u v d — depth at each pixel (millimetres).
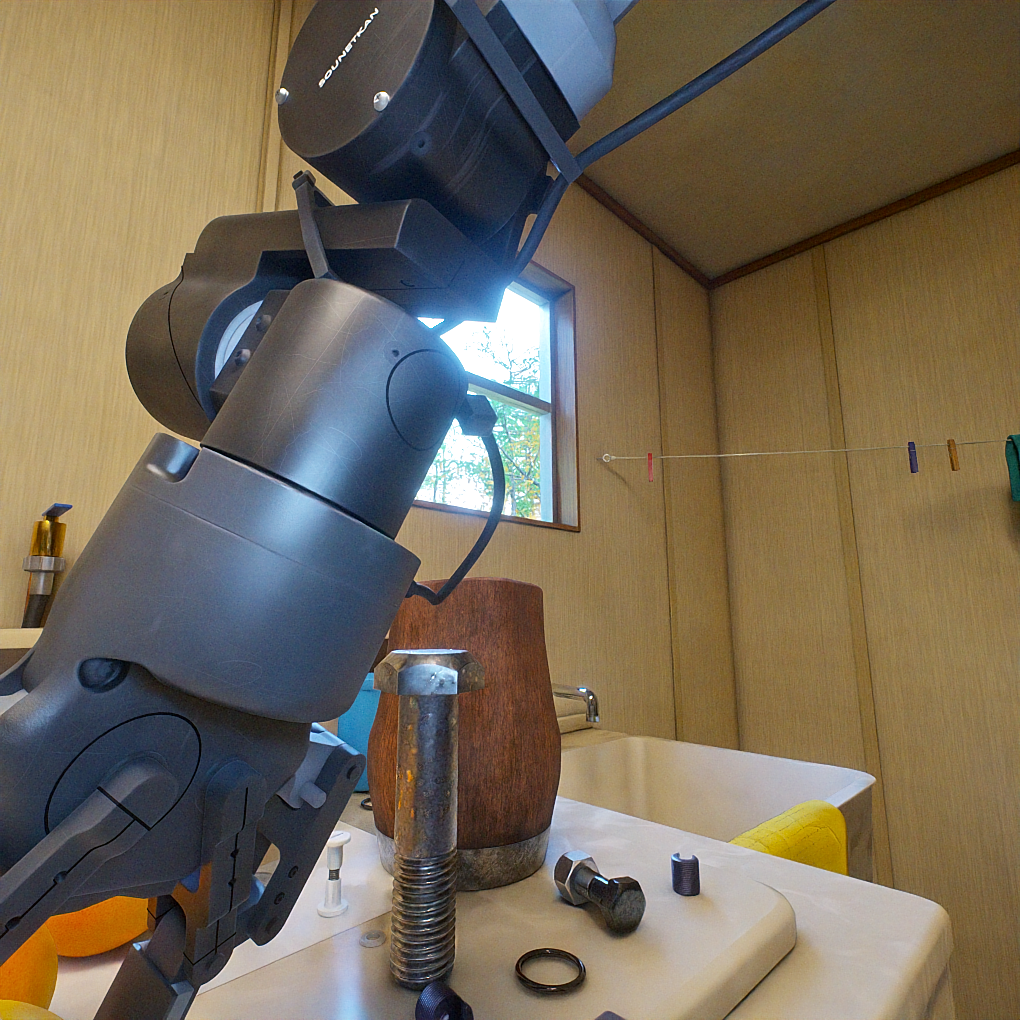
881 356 1717
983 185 1595
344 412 140
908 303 1685
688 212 1778
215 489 123
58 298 743
